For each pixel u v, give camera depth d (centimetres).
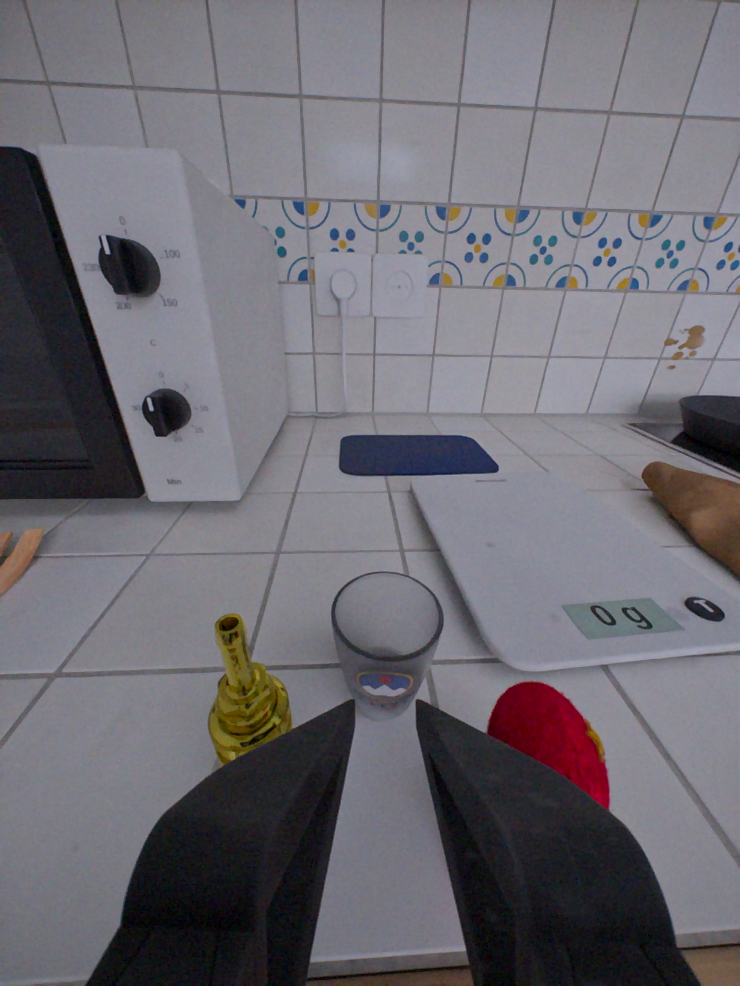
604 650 18.3
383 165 46.4
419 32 41.0
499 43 41.7
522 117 44.9
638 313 56.7
